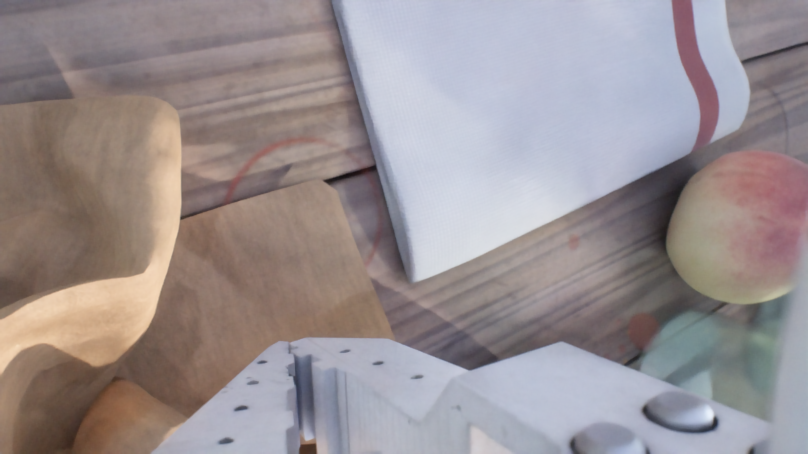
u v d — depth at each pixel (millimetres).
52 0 175
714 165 310
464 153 247
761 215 277
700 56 320
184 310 203
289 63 214
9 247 148
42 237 159
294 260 212
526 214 267
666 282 345
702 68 319
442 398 66
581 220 302
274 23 209
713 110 320
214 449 70
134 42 187
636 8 293
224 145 206
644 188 324
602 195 298
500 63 255
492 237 261
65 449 167
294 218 215
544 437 51
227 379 197
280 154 217
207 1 197
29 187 175
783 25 372
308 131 221
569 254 301
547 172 266
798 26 381
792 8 375
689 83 312
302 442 185
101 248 163
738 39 350
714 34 327
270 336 204
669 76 307
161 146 166
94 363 168
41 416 158
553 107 271
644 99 297
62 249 162
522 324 290
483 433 63
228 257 207
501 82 257
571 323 308
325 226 218
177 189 165
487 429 59
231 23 202
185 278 203
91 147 162
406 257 248
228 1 200
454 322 269
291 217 215
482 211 251
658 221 334
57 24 176
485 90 253
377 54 226
